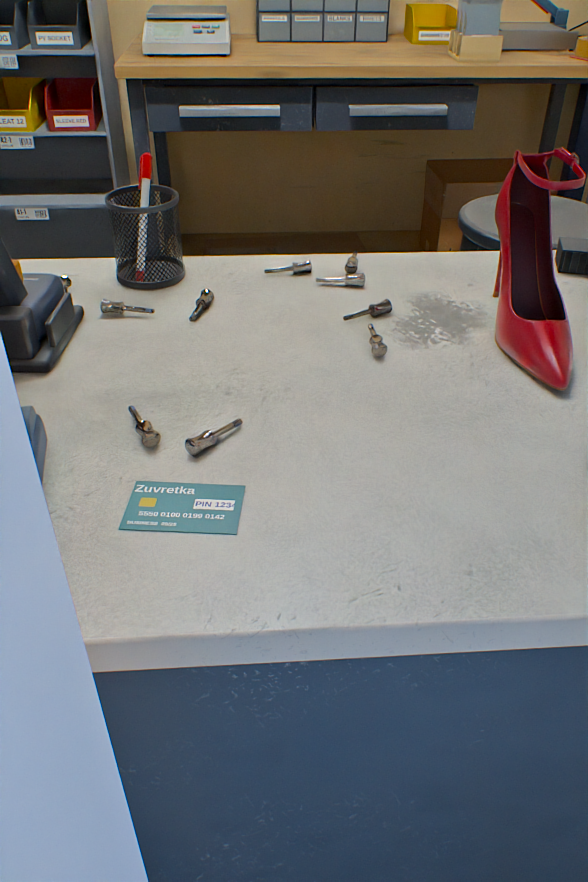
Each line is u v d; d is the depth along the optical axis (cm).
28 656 24.3
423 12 258.2
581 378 70.0
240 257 92.7
